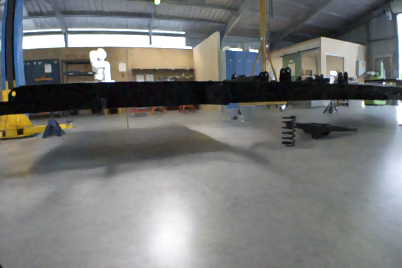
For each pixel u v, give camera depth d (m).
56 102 1.411
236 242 0.637
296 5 7.246
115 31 7.490
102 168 1.389
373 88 2.696
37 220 0.746
